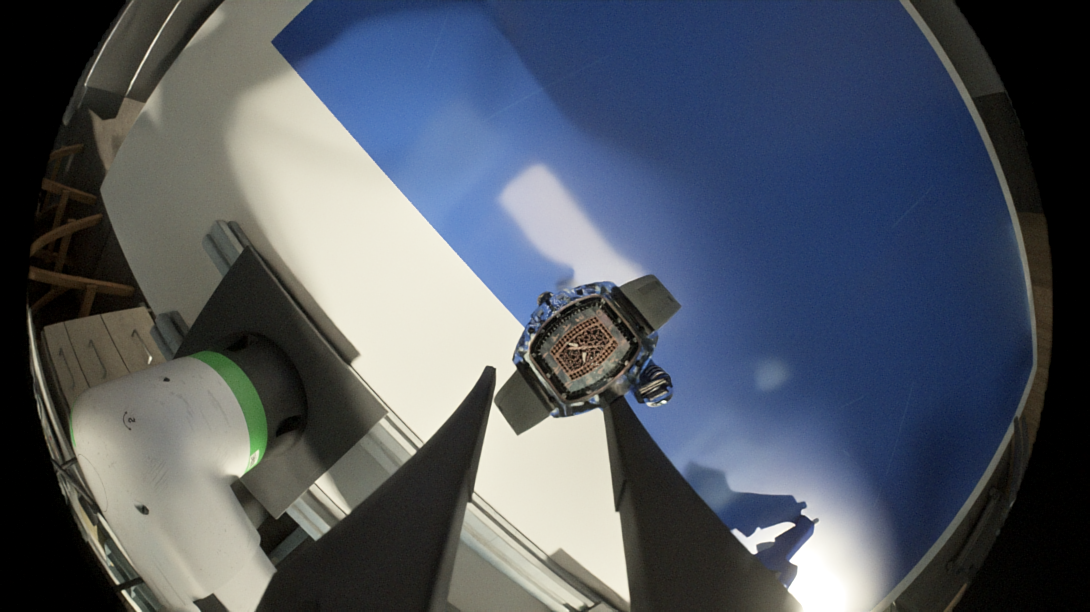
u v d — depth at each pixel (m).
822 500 0.470
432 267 0.435
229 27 0.396
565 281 0.436
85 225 1.019
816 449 0.460
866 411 0.455
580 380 0.147
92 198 1.097
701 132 0.417
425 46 0.406
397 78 0.410
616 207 0.427
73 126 1.062
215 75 0.405
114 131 1.091
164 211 0.426
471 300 0.439
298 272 0.436
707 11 0.399
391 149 0.420
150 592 0.500
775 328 0.442
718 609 0.069
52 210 1.005
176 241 0.431
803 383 0.449
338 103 0.413
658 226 0.429
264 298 0.393
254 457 0.325
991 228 0.423
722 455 0.459
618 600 0.486
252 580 0.232
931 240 0.428
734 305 0.439
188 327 0.442
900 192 0.421
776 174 0.421
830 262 0.432
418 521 0.090
